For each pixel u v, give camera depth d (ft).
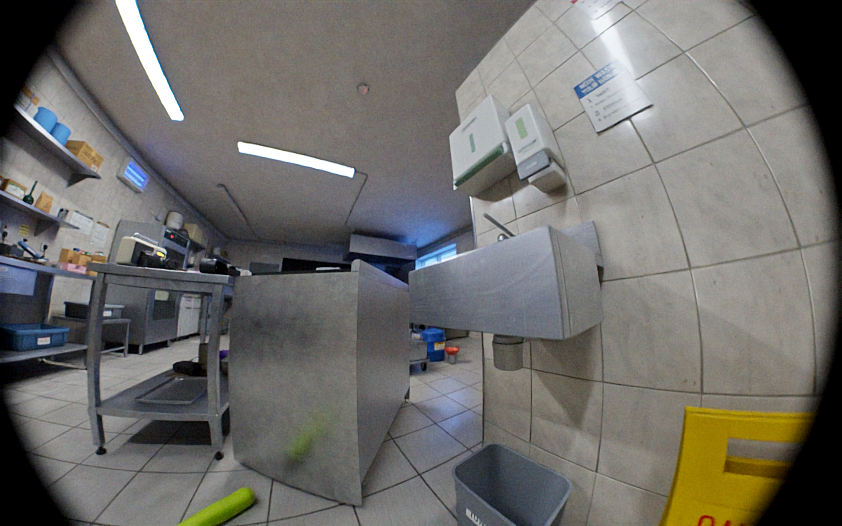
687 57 0.568
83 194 2.821
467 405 4.126
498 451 1.643
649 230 1.010
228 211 11.183
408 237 17.906
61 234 2.236
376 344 2.534
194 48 2.575
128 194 4.840
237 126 5.326
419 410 3.995
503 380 1.966
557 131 1.634
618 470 0.863
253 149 6.253
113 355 3.671
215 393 2.044
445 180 9.531
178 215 7.877
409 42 3.612
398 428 3.295
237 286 2.401
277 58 3.551
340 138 6.663
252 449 1.849
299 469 1.724
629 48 0.909
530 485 1.271
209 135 5.346
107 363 3.049
